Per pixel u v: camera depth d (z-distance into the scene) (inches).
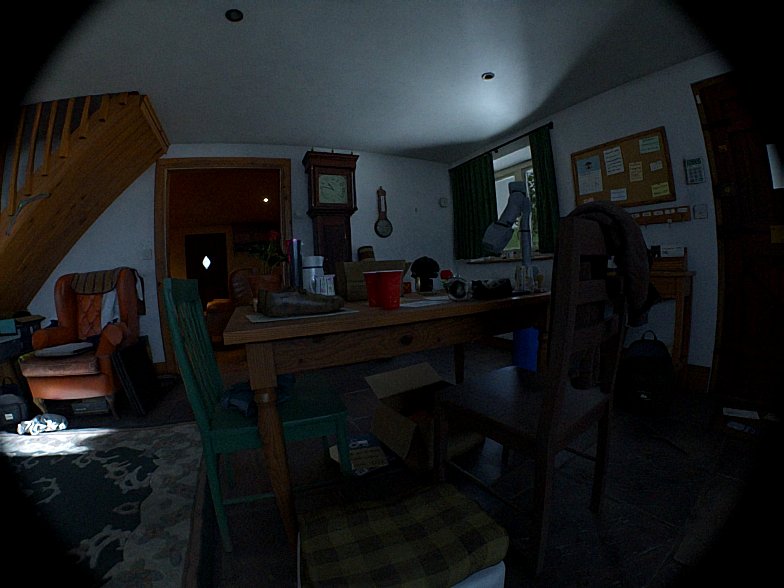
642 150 64.42
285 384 39.32
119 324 67.99
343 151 121.00
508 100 83.00
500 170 131.20
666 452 38.88
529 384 37.77
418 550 15.93
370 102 84.87
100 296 75.97
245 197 176.35
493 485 31.63
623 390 57.64
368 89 77.54
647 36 43.39
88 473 37.48
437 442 38.24
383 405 54.18
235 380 97.79
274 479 27.27
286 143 108.81
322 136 106.35
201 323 40.26
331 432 34.19
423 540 16.82
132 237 88.03
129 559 23.27
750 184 41.79
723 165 46.56
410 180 135.44
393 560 15.28
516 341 56.93
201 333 38.83
